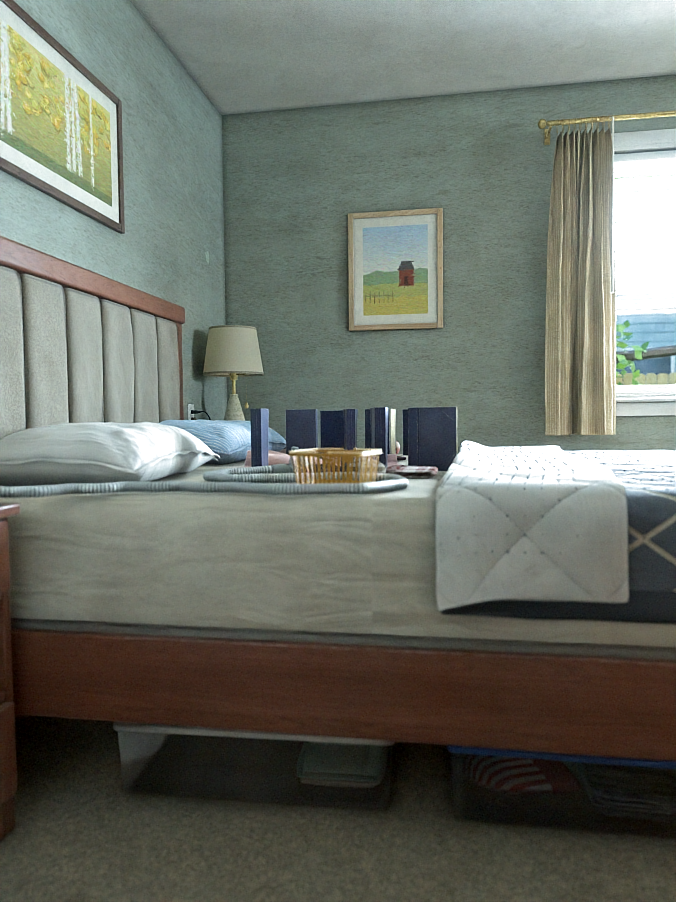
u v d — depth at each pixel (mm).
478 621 1218
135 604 1330
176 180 3105
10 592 1376
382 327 3581
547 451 2244
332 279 3634
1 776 1234
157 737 1673
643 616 1158
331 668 1236
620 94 3348
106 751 1605
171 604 1317
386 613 1246
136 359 2471
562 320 3319
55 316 1969
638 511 1168
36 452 1459
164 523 1314
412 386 3588
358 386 3637
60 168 2180
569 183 3267
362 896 1112
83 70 2299
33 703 1343
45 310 1924
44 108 2096
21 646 1342
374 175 3571
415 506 1249
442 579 1184
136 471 1432
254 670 1261
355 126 3576
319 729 1245
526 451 2285
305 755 1512
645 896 1105
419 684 1210
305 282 3660
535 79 3339
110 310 2285
